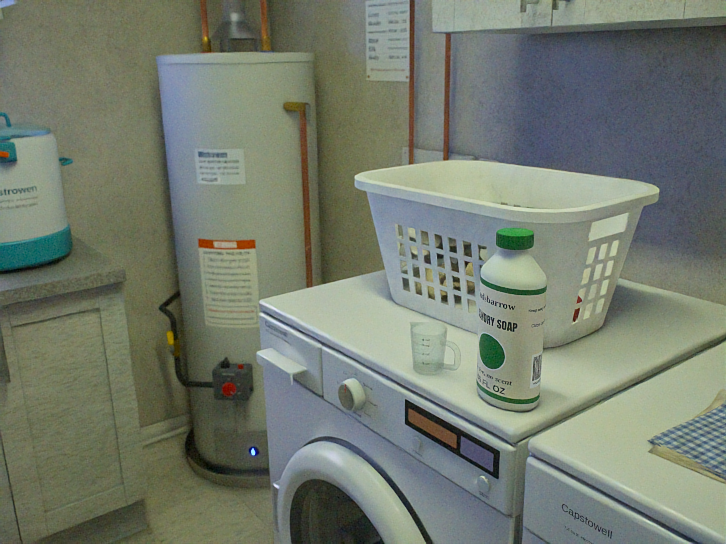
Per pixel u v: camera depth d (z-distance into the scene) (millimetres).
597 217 1054
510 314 922
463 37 1916
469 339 1212
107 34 2340
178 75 2119
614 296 1415
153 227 2592
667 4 1121
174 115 2179
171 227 2635
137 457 2122
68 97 2311
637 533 782
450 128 2024
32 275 1866
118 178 2472
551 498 877
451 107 2004
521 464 938
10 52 2178
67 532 2109
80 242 2200
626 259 1647
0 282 1810
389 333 1244
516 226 1072
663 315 1308
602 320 1240
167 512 2347
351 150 2427
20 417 1881
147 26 2413
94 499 2068
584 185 1326
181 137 2182
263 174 2186
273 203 2226
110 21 2336
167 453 2700
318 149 2588
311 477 1309
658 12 1135
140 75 2436
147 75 2451
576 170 1709
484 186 1511
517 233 922
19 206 1845
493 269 936
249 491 2454
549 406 976
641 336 1213
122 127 2440
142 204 2547
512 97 1822
